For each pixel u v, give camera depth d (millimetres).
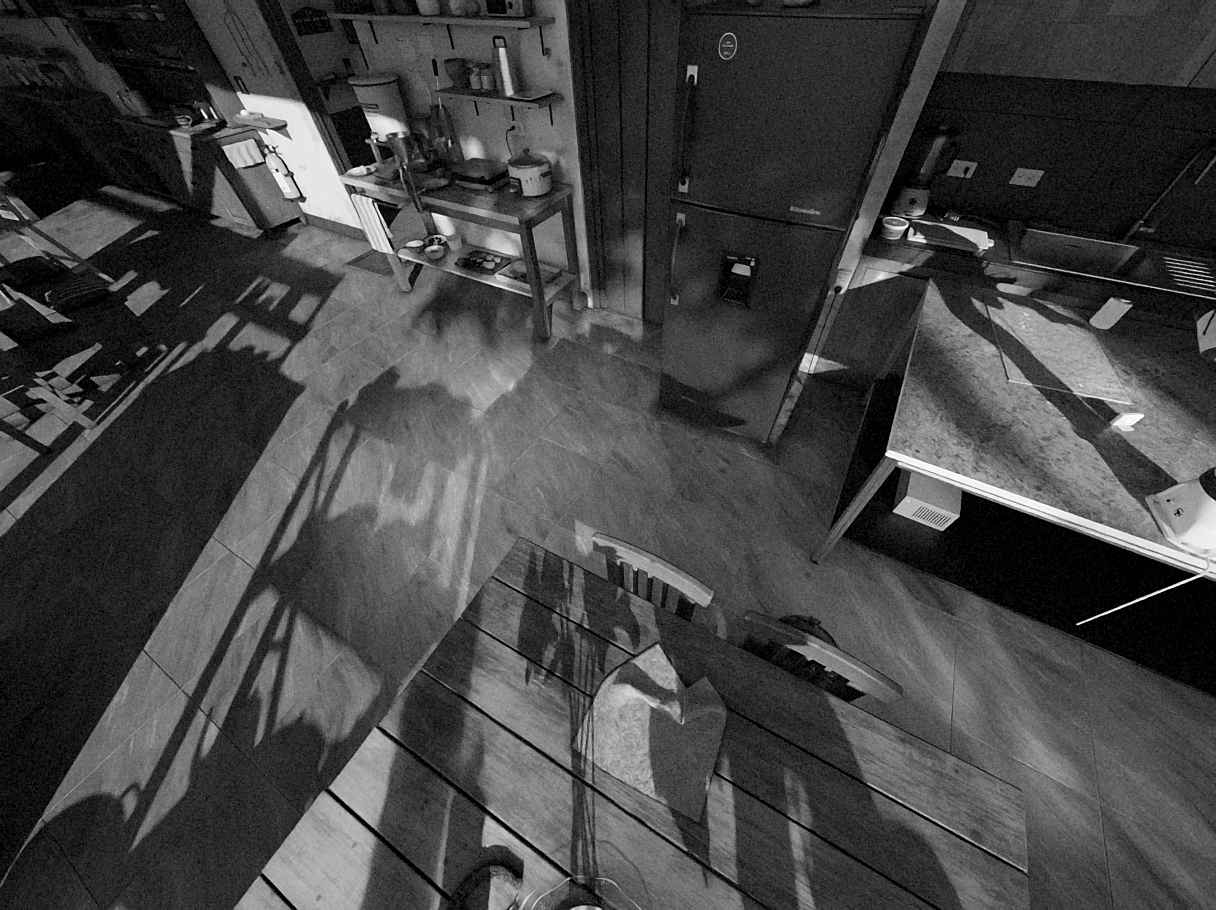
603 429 2551
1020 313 1810
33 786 1491
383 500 2247
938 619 1803
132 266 4022
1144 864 1318
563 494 2252
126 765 1525
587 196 2788
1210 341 1178
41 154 6224
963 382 1541
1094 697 1609
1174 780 1447
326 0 3922
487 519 2161
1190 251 1981
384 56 2793
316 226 4543
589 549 2043
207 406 2743
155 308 3529
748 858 784
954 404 1469
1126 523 1160
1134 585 1648
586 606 1090
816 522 2116
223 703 1647
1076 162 2004
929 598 1862
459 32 2455
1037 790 1437
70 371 3004
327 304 3522
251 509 2225
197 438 2562
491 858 793
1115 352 1636
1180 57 1507
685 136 1539
